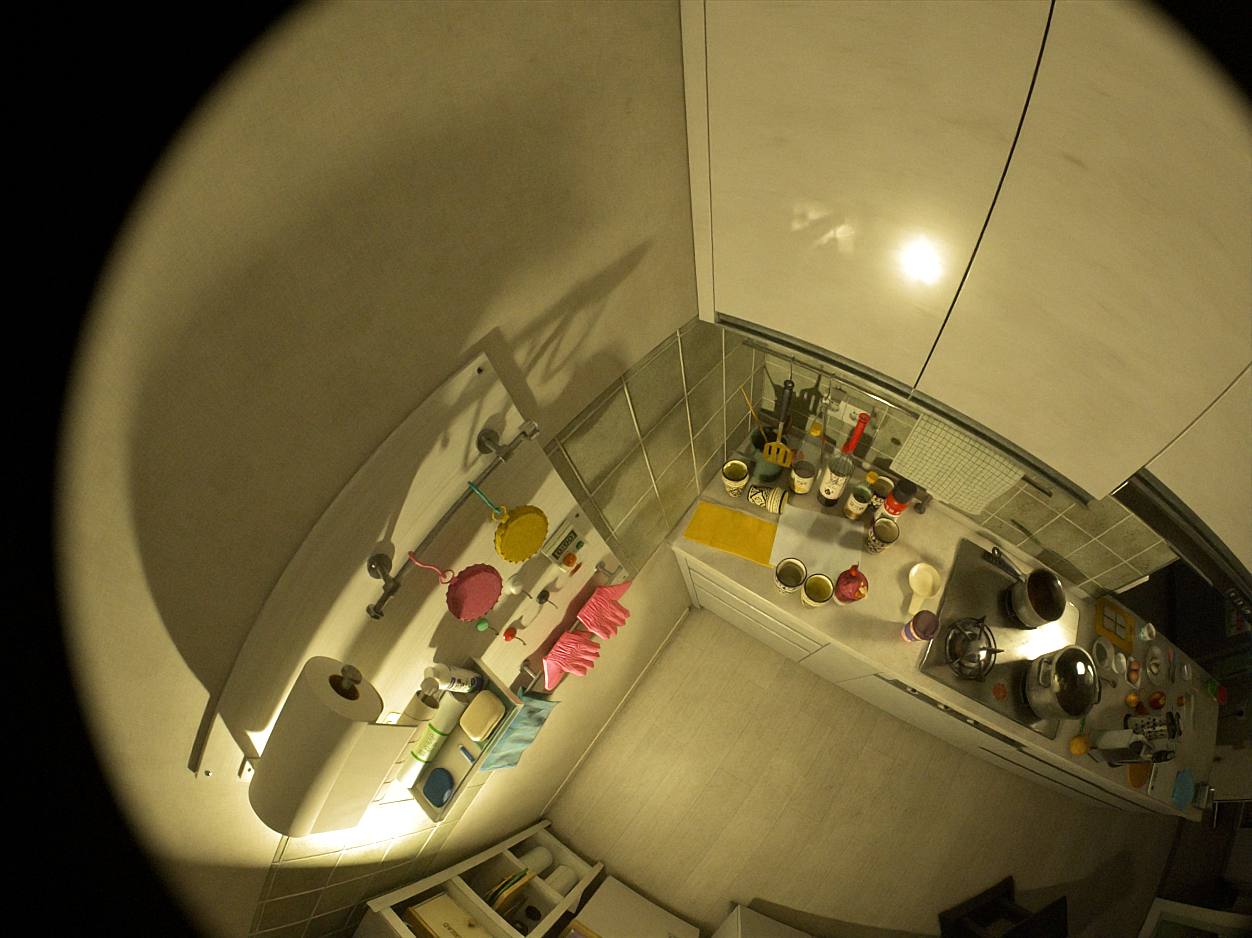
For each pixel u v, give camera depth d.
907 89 0.204
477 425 0.382
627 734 1.570
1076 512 0.794
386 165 0.138
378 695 0.297
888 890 1.138
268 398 0.153
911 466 0.720
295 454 0.196
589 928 0.756
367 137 0.107
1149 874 0.733
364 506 0.282
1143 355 0.256
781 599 1.027
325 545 0.249
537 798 1.173
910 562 1.072
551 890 0.869
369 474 0.276
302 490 0.214
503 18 0.100
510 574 0.560
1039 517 0.903
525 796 1.050
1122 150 0.117
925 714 1.176
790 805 1.401
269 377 0.147
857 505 1.057
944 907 1.039
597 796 1.413
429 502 0.363
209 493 0.121
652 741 1.557
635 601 1.155
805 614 1.005
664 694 1.668
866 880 1.180
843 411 1.048
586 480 0.651
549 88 0.194
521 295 0.347
